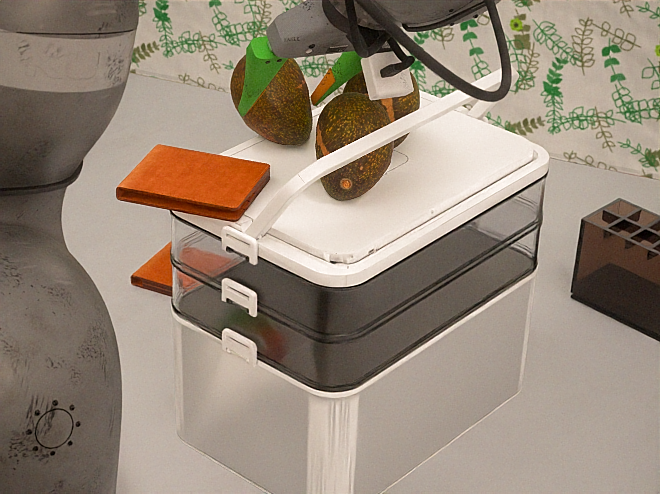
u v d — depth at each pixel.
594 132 2.116
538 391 1.696
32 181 1.034
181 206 1.430
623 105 2.083
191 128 2.199
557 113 2.124
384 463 1.523
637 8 2.015
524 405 1.673
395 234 1.411
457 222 1.464
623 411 1.670
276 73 1.436
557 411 1.666
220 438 1.554
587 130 2.119
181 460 1.577
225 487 1.544
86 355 1.014
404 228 1.419
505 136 1.575
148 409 1.647
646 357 1.757
